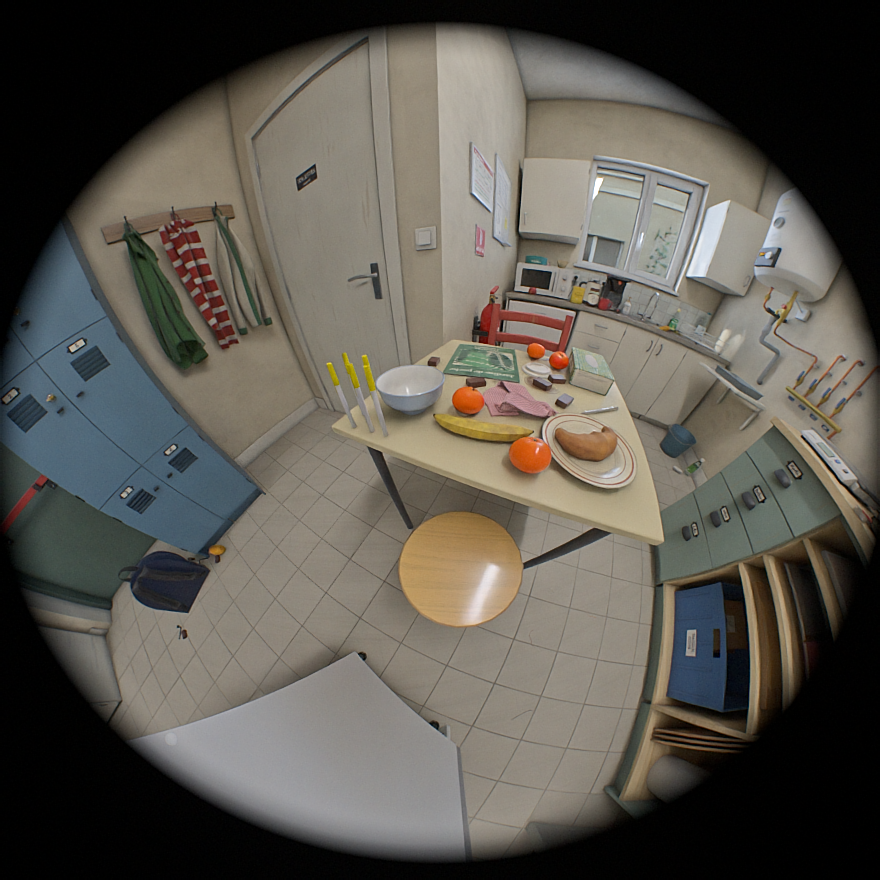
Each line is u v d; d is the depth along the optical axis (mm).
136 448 359
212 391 857
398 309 740
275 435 1386
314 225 537
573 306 1171
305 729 116
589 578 697
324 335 1045
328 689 245
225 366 883
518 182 786
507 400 380
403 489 1101
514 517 961
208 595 558
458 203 447
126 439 317
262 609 587
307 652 493
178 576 457
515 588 391
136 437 355
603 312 1087
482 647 549
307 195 422
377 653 530
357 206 447
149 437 405
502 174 549
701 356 843
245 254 595
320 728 134
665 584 517
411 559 453
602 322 1152
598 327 1194
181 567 499
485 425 330
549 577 731
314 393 1609
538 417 383
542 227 982
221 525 807
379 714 251
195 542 625
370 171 330
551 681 412
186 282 447
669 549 583
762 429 460
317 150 257
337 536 896
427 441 350
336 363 1187
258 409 1200
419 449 337
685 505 591
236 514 898
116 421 273
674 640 331
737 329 597
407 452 332
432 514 992
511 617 627
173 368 600
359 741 144
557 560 782
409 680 458
